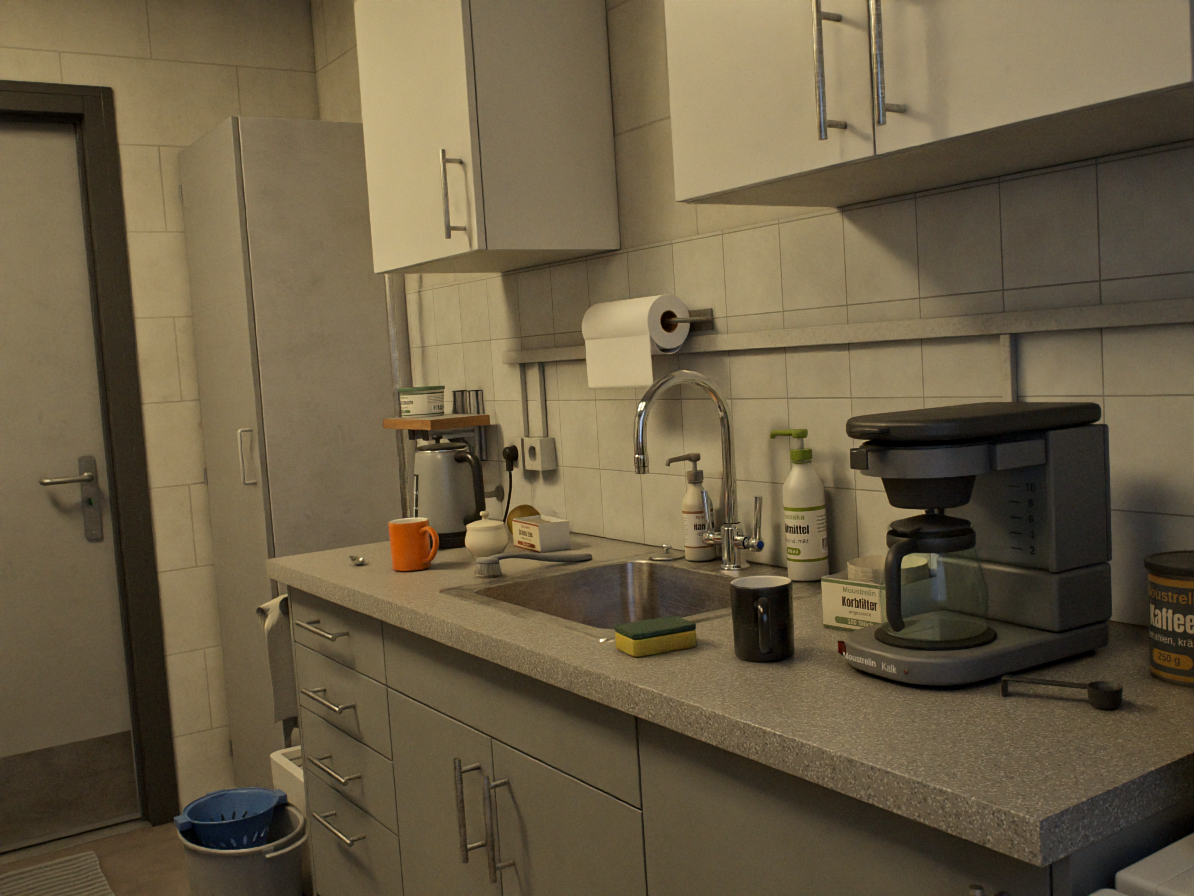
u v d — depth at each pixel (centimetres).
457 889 198.2
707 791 137.1
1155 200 144.4
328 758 244.1
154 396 343.5
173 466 347.1
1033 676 133.1
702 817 138.4
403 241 249.2
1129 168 146.8
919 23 131.7
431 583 214.2
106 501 344.0
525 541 245.7
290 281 309.6
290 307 309.8
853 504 192.2
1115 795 99.7
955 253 170.3
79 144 334.1
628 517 246.5
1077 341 155.3
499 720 179.3
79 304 338.2
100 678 344.6
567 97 232.1
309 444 313.9
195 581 351.8
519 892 179.3
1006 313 162.1
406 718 209.2
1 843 330.9
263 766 331.0
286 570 244.2
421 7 232.0
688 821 140.8
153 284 342.4
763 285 205.0
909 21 132.9
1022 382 163.0
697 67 164.3
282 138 307.2
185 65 345.4
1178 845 101.1
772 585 152.1
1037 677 132.6
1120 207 148.4
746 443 212.9
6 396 328.3
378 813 225.1
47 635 336.2
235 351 315.0
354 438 321.0
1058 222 155.9
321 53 362.3
